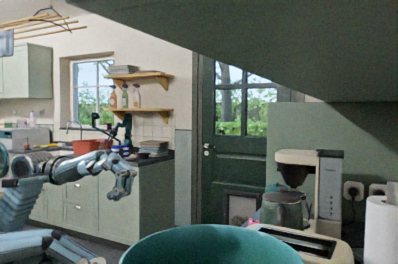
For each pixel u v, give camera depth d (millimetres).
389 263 653
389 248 652
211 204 3176
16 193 667
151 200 2998
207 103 3139
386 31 214
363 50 277
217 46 267
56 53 4158
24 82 3963
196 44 260
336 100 1248
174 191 3371
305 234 723
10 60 4078
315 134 1417
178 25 204
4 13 3829
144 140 3529
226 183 3093
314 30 213
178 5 166
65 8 3622
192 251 637
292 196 940
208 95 3129
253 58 323
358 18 186
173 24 202
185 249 633
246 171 2985
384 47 264
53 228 3518
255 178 2946
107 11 186
